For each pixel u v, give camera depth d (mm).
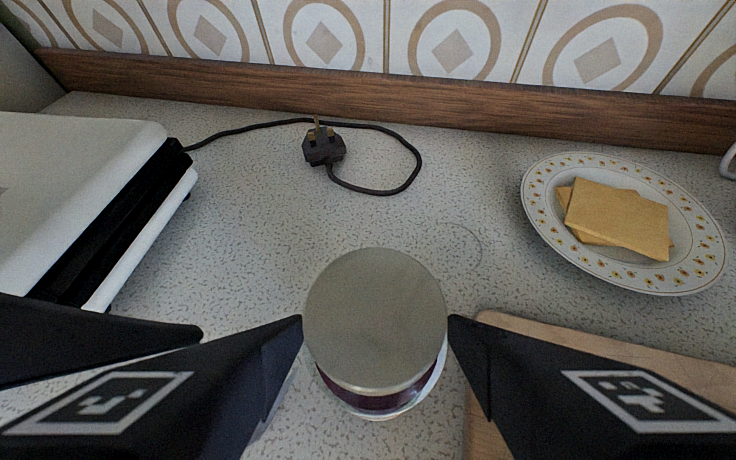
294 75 356
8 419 189
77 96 442
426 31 303
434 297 116
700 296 232
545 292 236
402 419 185
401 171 328
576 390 55
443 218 285
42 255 172
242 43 353
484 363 85
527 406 63
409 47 319
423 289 118
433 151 348
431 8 286
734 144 289
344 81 350
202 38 358
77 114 411
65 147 224
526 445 63
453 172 325
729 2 242
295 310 231
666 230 252
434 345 105
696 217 260
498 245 265
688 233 251
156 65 384
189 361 67
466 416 178
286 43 342
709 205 290
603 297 233
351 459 174
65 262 185
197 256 263
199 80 389
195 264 258
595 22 270
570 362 66
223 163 341
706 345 210
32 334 68
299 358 209
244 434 71
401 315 112
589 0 259
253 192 311
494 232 274
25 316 68
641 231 251
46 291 177
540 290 238
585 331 217
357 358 103
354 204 298
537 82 322
